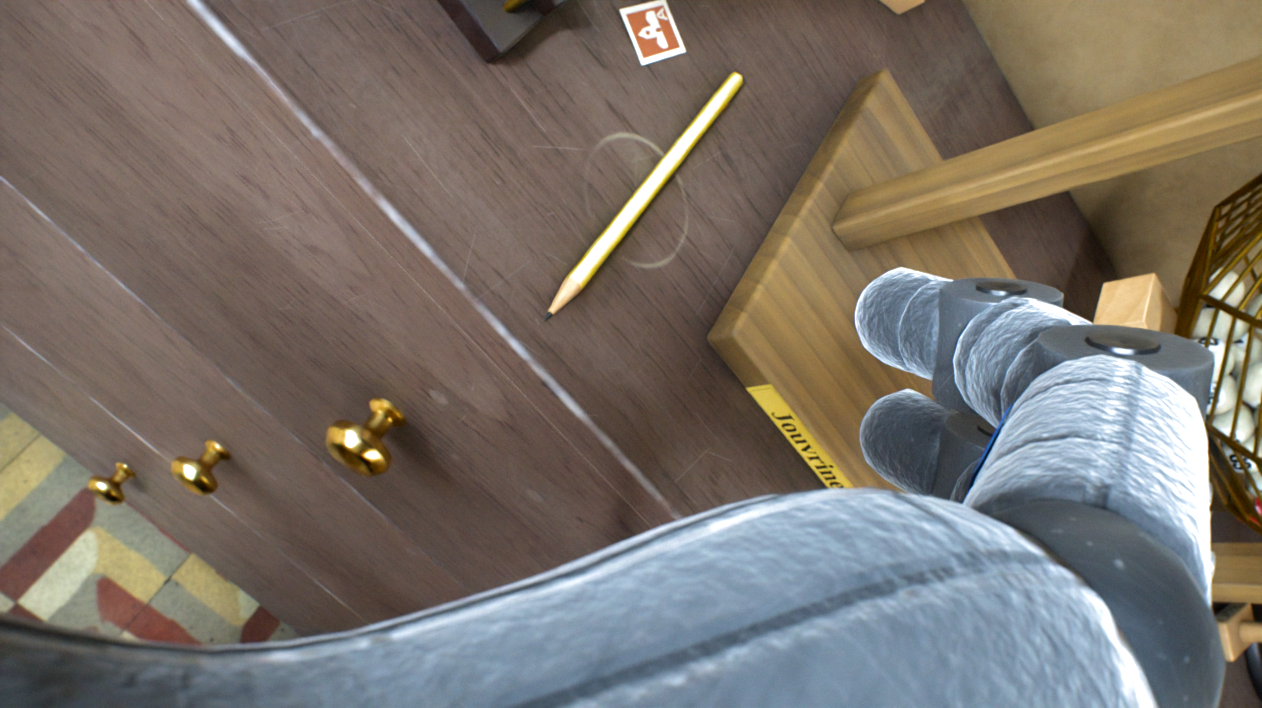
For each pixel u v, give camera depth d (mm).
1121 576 55
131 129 370
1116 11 557
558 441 390
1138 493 65
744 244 415
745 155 425
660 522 372
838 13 495
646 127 386
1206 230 388
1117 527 60
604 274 358
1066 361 94
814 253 418
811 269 414
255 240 389
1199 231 633
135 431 719
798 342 400
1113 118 345
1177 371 90
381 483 535
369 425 441
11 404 868
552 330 338
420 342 385
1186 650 54
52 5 331
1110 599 55
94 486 807
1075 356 94
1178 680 54
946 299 123
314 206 346
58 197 456
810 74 469
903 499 53
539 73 353
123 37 324
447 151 320
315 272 384
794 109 455
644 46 392
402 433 465
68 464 977
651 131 387
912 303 130
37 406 821
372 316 388
